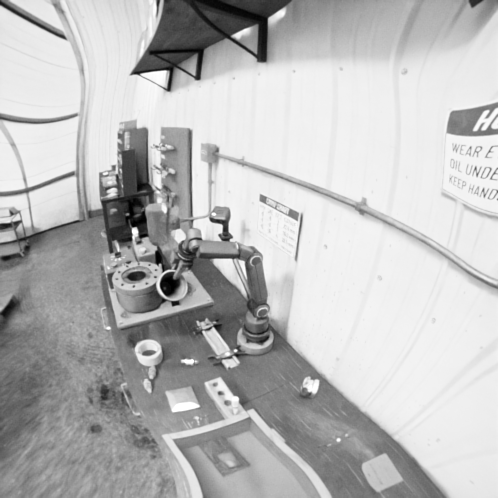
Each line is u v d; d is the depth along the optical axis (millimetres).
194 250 819
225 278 1572
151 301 1213
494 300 385
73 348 1881
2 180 3135
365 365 810
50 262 3117
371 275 733
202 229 1871
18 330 1827
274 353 1088
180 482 510
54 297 2460
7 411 1267
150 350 1051
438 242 524
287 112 882
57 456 1083
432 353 547
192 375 961
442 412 507
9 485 1039
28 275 2714
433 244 503
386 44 452
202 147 1422
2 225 3024
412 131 503
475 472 492
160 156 2388
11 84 2807
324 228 881
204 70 1368
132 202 3860
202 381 939
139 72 1668
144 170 3010
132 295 1153
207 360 1037
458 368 462
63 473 1035
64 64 2943
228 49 1089
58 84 2996
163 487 986
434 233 532
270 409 835
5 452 1125
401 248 635
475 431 462
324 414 798
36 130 3103
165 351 1058
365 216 727
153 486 988
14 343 1693
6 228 2915
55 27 2766
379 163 637
